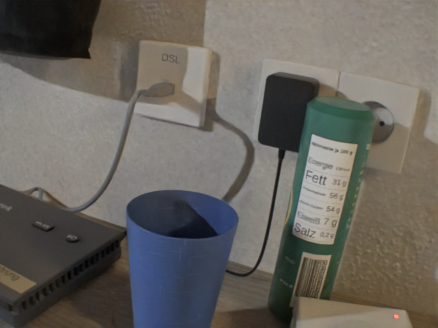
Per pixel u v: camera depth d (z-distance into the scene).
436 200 0.396
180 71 0.446
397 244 0.421
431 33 0.359
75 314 0.373
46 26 0.388
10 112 0.561
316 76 0.397
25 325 0.348
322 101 0.340
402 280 0.428
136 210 0.337
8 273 0.354
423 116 0.381
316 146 0.340
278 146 0.388
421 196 0.400
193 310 0.314
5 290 0.333
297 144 0.382
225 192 0.475
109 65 0.486
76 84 0.509
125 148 0.507
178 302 0.307
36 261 0.378
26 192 0.550
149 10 0.451
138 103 0.473
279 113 0.380
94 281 0.424
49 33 0.392
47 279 0.357
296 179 0.364
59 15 0.387
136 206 0.337
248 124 0.446
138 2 0.453
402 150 0.386
